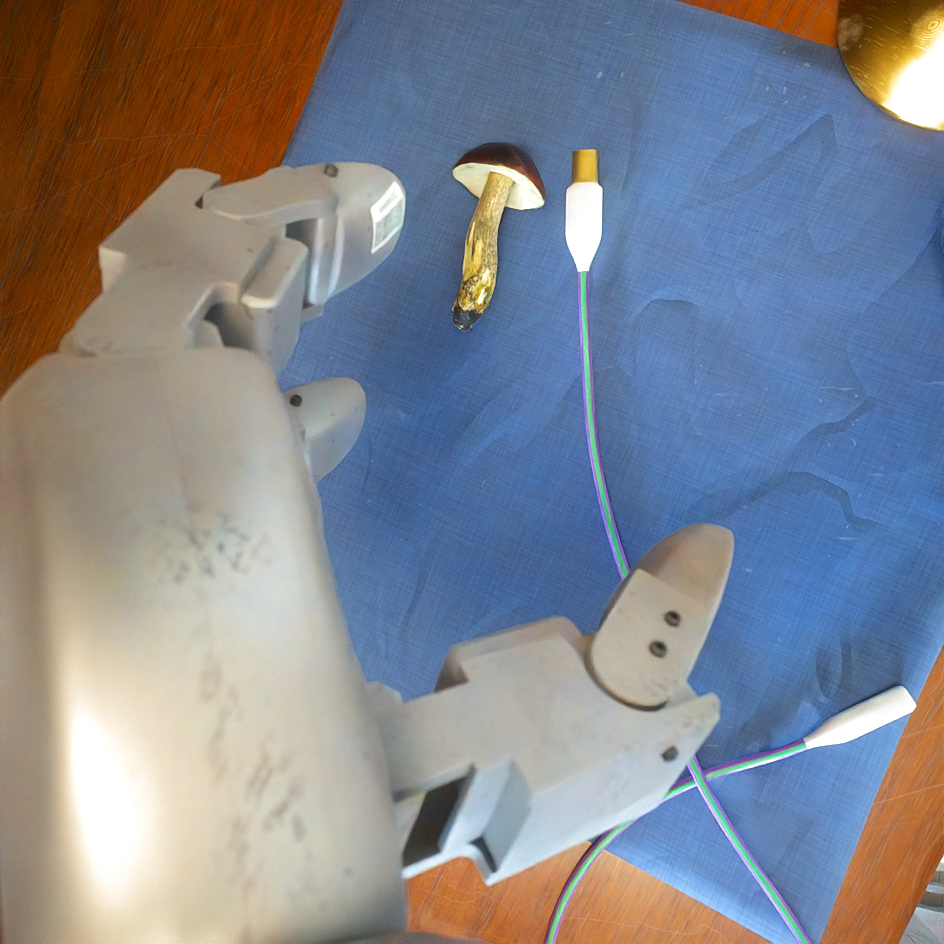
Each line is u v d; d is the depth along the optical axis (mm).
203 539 97
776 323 323
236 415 111
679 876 325
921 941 636
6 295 388
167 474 101
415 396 349
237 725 90
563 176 339
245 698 91
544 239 340
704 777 318
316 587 101
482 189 336
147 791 85
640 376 332
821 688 317
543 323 340
